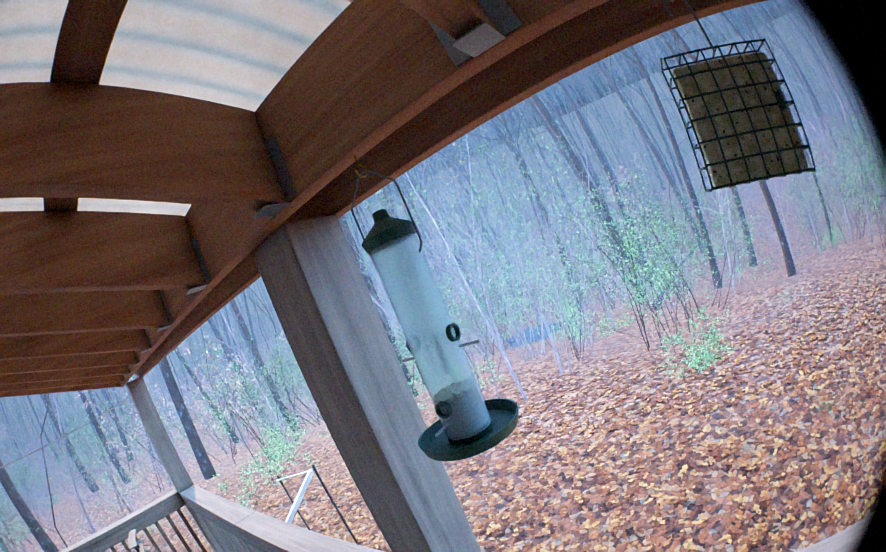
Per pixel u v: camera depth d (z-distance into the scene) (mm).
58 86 330
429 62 381
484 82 513
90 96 372
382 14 390
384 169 677
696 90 230
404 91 413
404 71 403
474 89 527
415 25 372
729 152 231
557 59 435
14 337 976
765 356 3267
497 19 315
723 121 224
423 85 396
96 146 378
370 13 398
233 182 529
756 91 184
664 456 2852
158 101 456
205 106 516
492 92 512
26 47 255
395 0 372
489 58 357
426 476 768
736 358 3706
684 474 2472
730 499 1867
